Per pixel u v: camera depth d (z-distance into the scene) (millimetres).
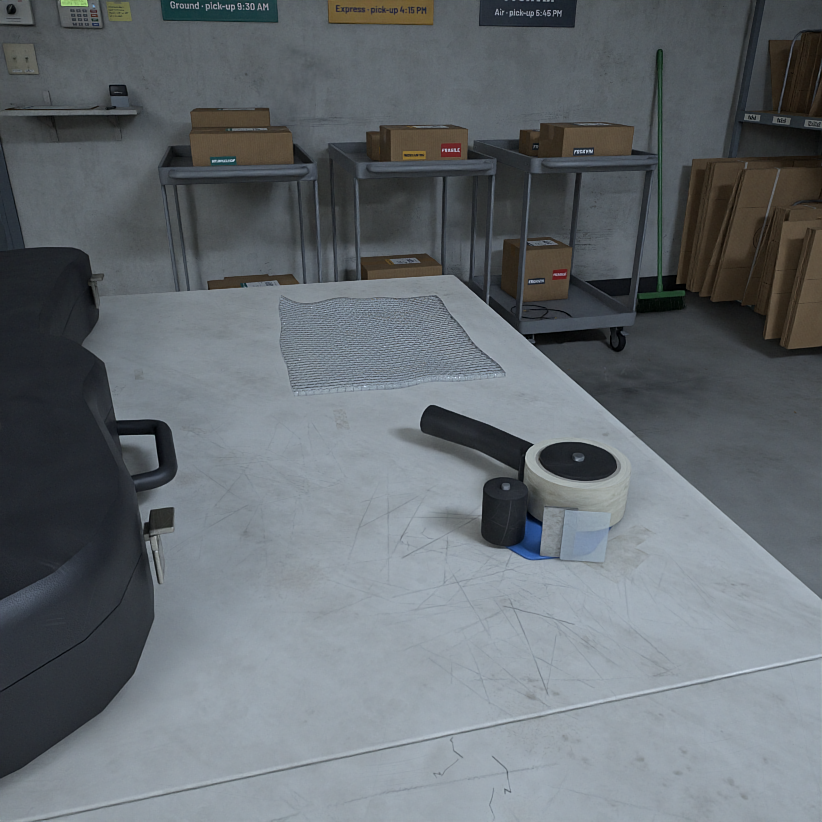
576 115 3669
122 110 2900
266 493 773
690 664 556
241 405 971
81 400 685
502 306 3339
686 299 4103
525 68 3512
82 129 3166
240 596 624
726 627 592
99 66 3084
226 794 455
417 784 462
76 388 710
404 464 831
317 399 990
